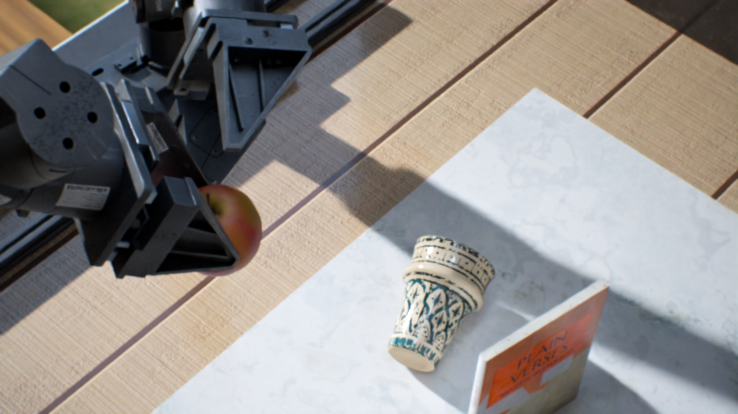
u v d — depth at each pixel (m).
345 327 1.337
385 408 1.284
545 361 1.188
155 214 0.891
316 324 1.338
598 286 1.159
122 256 0.904
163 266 0.926
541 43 1.587
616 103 1.534
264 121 1.100
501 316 1.353
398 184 1.450
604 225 1.427
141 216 0.894
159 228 0.887
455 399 1.293
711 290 1.382
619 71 1.565
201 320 1.336
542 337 1.147
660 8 1.605
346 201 1.433
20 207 0.873
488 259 1.394
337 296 1.359
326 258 1.387
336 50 1.566
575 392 1.286
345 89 1.530
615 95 1.542
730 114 1.531
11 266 1.358
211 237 0.946
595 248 1.408
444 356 1.322
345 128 1.495
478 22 1.603
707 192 1.461
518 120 1.511
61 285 1.354
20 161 0.788
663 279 1.388
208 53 1.011
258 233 0.986
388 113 1.511
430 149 1.481
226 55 0.990
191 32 1.036
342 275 1.374
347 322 1.341
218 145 1.075
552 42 1.588
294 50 1.012
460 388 1.301
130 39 1.525
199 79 1.063
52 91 0.787
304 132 1.489
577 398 1.299
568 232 1.420
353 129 1.494
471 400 1.166
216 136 1.078
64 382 1.287
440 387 1.300
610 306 1.365
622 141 1.500
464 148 1.483
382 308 1.352
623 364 1.325
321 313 1.346
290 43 1.013
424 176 1.458
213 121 1.083
